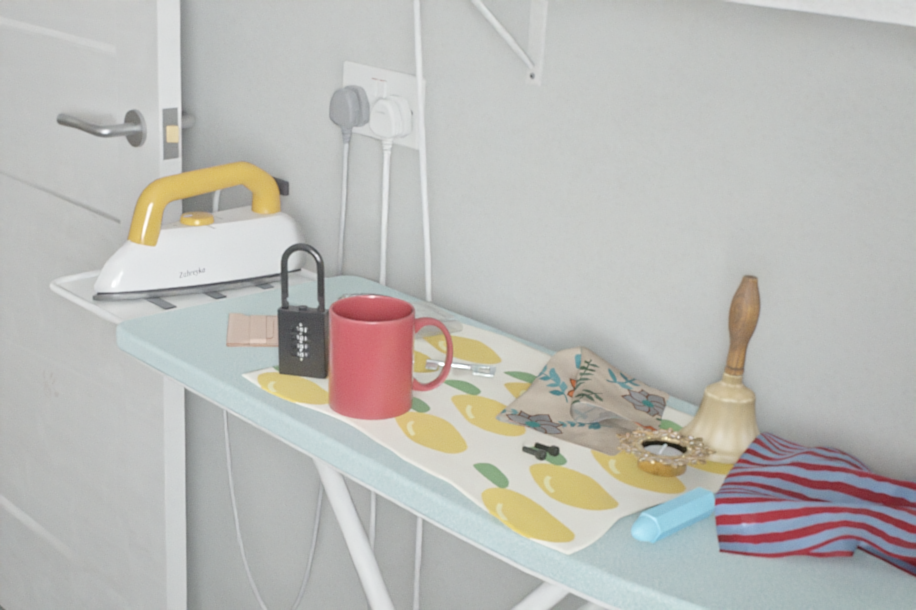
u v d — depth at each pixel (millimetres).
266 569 2279
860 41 1311
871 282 1350
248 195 2117
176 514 2257
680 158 1494
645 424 1403
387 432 1394
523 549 1200
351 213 1937
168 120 2044
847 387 1392
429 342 1628
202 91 2158
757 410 1480
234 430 2273
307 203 2009
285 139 2020
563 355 1499
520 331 1728
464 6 1695
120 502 2376
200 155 2196
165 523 2251
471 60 1703
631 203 1556
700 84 1456
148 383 2207
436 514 1275
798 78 1368
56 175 2309
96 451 2407
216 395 1524
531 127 1649
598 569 1154
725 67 1429
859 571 1154
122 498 2367
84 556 2522
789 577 1144
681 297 1528
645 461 1313
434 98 1766
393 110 1778
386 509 2004
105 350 2313
